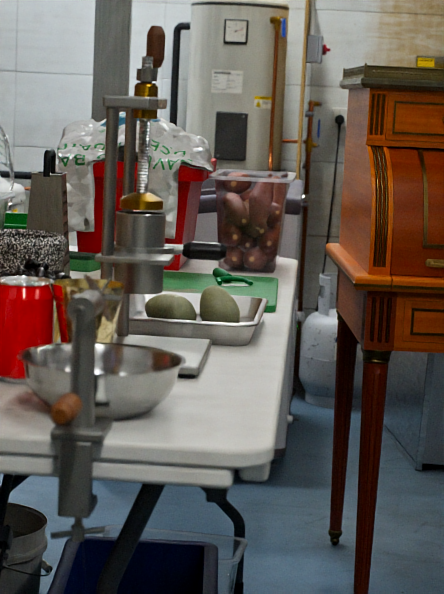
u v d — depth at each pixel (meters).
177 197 2.809
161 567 2.755
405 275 2.853
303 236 5.573
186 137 2.893
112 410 1.496
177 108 5.595
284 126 5.603
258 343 2.050
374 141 2.968
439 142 2.988
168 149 2.841
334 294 5.254
